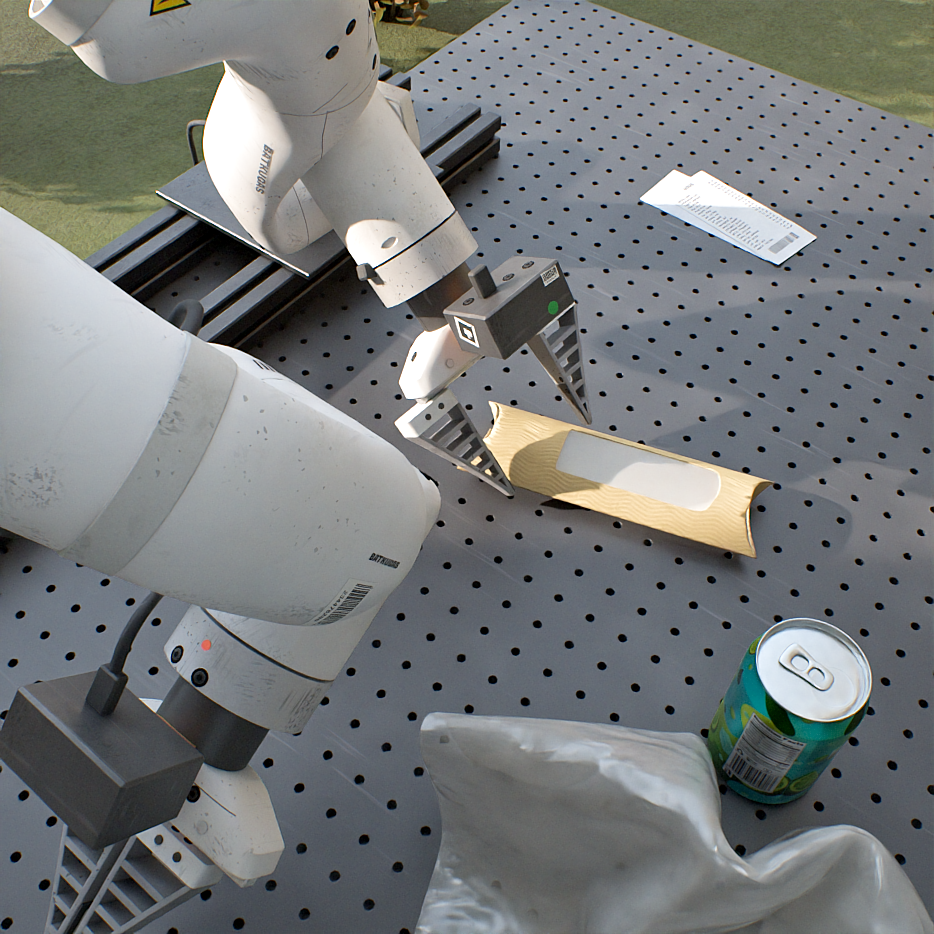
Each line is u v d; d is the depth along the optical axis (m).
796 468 0.749
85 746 0.381
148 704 0.473
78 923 0.467
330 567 0.342
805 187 0.961
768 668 0.526
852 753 0.613
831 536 0.712
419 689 0.635
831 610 0.675
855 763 0.609
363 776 0.600
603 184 0.960
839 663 0.528
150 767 0.387
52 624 0.660
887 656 0.654
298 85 0.518
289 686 0.441
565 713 0.626
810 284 0.876
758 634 0.662
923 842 0.580
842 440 0.767
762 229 0.919
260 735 0.461
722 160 0.986
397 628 0.661
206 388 0.292
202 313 0.338
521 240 0.907
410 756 0.608
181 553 0.300
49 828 0.578
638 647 0.655
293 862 0.568
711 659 0.651
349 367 0.809
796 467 0.750
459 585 0.682
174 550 0.299
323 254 0.821
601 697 0.633
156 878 0.457
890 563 0.698
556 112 1.033
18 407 0.273
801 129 1.021
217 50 0.465
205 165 0.893
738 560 0.698
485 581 0.685
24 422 0.275
